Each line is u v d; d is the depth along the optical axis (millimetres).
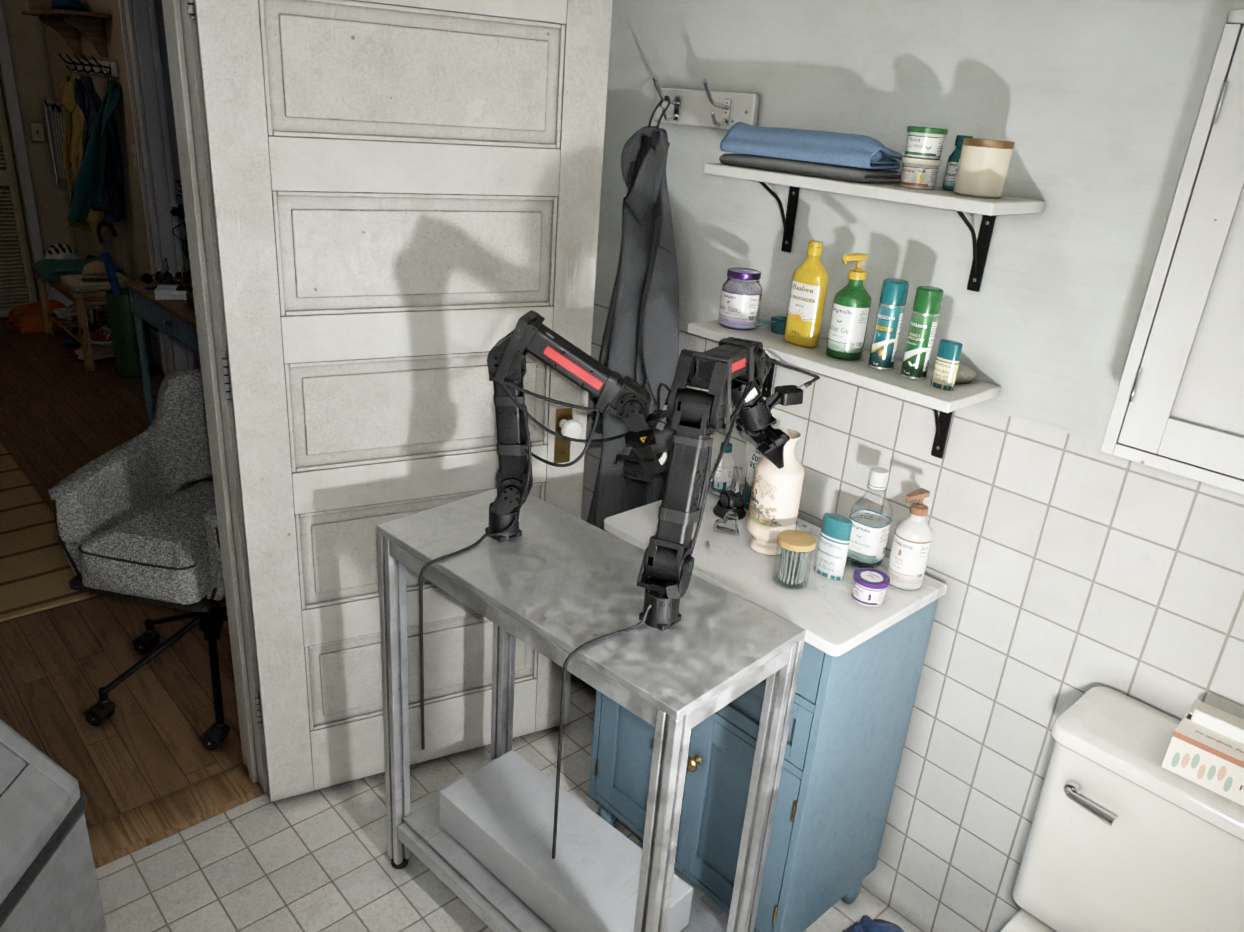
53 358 5529
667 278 2133
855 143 1632
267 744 2223
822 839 1843
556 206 2056
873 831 2027
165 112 4819
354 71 1767
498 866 1933
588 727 2671
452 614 2330
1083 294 1543
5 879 1263
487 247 2020
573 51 1941
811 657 1643
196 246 1842
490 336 2096
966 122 1627
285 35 1692
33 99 5936
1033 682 1757
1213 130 1188
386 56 1784
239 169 1733
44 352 5627
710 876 1990
